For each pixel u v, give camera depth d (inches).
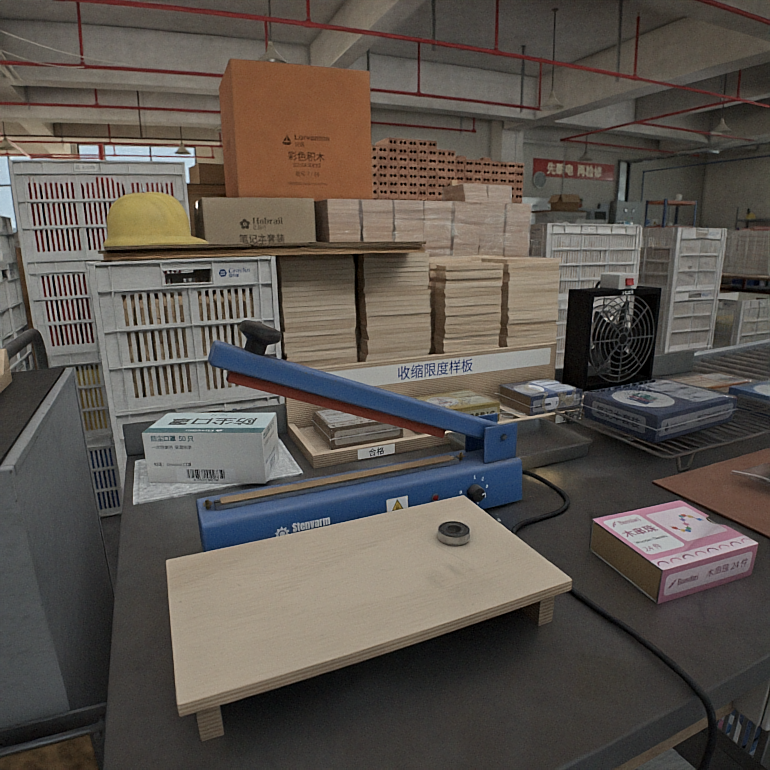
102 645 31.13
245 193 88.82
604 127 382.34
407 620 17.77
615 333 48.74
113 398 48.48
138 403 49.45
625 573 22.92
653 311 50.49
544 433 40.32
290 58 287.90
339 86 90.37
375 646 16.67
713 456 35.82
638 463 35.01
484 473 28.65
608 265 113.09
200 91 279.10
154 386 49.69
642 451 37.01
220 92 96.26
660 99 368.64
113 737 15.48
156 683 17.60
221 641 16.83
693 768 31.85
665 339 131.74
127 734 15.60
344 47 243.17
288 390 24.42
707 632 19.46
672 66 258.51
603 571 23.52
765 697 21.09
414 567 20.75
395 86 314.79
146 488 32.04
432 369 45.04
